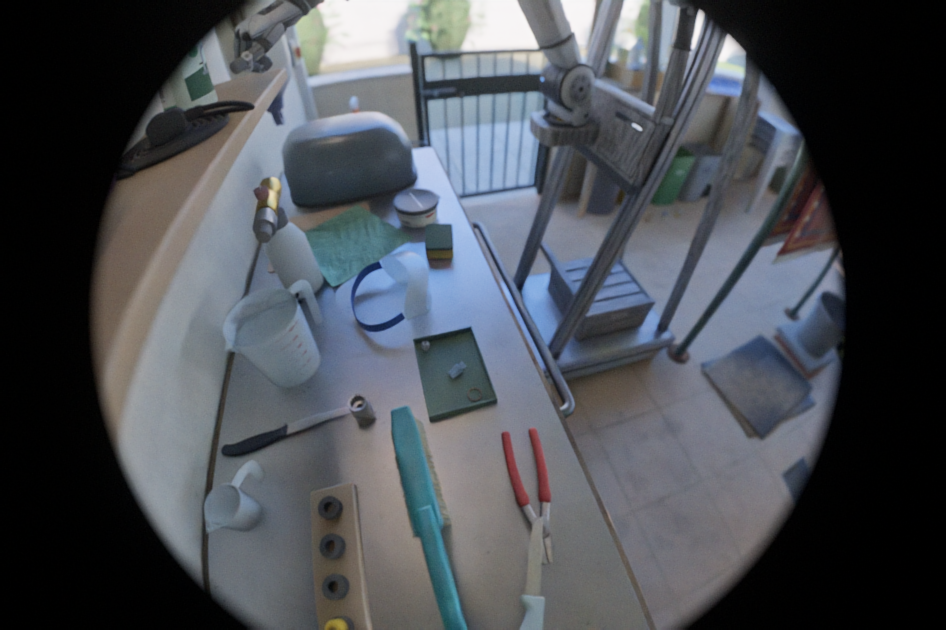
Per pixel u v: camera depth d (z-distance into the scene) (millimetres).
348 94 1692
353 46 6752
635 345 1406
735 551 995
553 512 414
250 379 548
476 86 1895
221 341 570
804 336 1469
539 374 551
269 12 407
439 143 3302
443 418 502
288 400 523
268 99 451
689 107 675
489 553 384
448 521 398
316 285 674
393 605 347
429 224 785
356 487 433
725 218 2385
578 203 2488
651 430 1331
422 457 406
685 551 1025
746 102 698
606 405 1413
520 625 332
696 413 1369
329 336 609
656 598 936
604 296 1383
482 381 540
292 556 377
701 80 630
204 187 252
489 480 442
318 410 512
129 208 232
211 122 342
